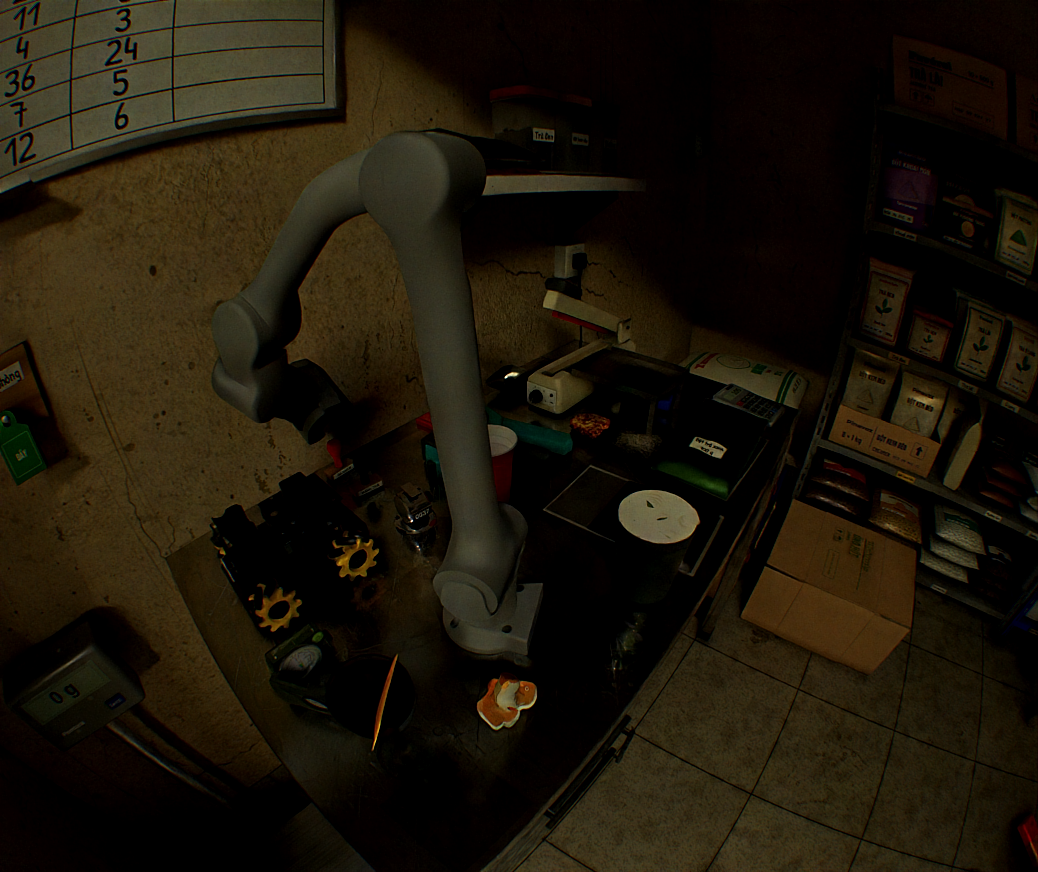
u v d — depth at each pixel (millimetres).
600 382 866
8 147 207
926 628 1248
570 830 886
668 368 929
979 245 833
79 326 391
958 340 1014
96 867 301
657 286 1629
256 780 851
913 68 710
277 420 694
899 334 1327
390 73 587
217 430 611
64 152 277
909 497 1566
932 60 649
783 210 1558
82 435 433
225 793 771
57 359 377
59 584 429
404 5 530
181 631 631
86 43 217
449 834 304
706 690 1219
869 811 758
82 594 465
